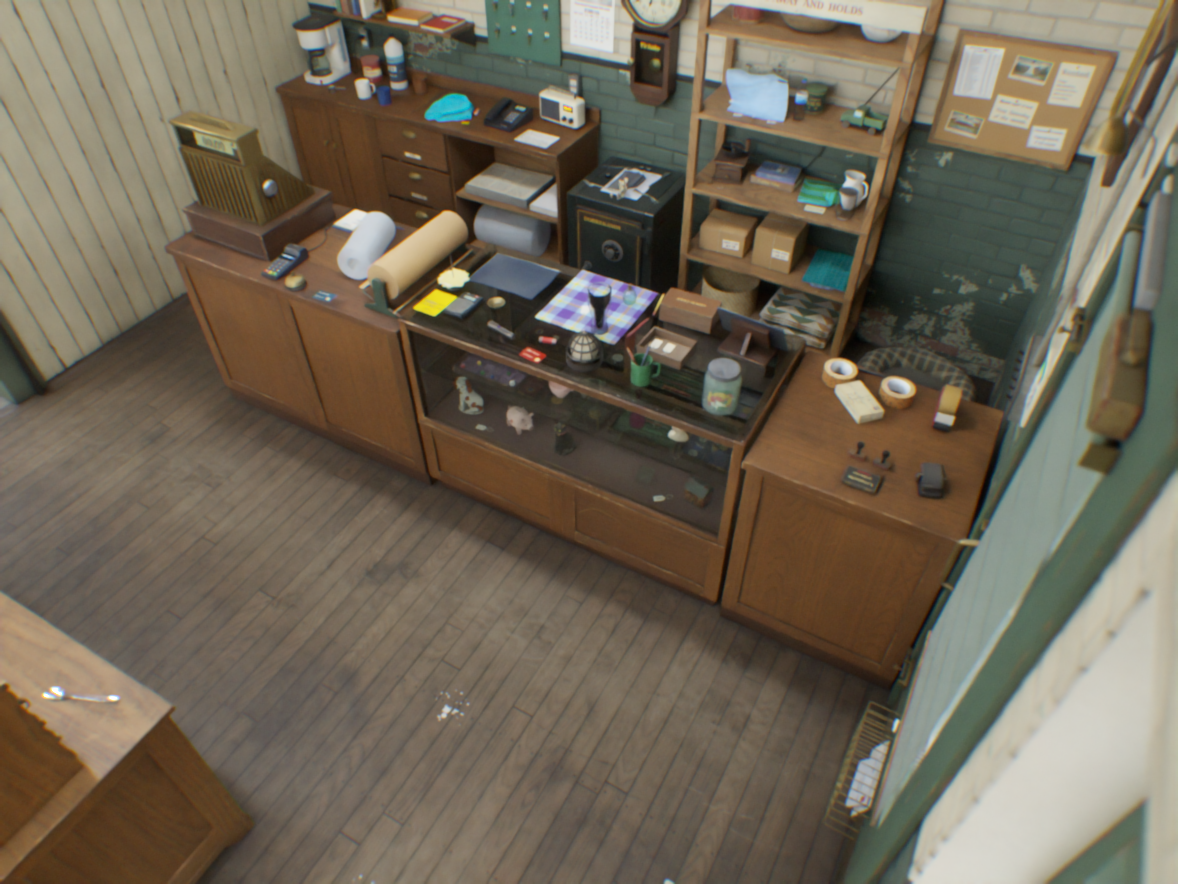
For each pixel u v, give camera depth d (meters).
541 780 2.788
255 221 3.406
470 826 2.681
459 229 3.322
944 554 2.439
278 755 2.858
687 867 2.584
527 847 2.633
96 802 2.040
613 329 2.997
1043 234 3.661
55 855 1.996
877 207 3.812
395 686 3.044
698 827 2.671
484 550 3.494
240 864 2.604
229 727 2.934
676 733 2.902
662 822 2.684
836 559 2.701
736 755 2.842
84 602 3.323
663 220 4.175
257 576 3.407
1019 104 3.375
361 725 2.935
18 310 4.053
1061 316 2.227
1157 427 0.892
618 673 3.074
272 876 2.578
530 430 3.314
